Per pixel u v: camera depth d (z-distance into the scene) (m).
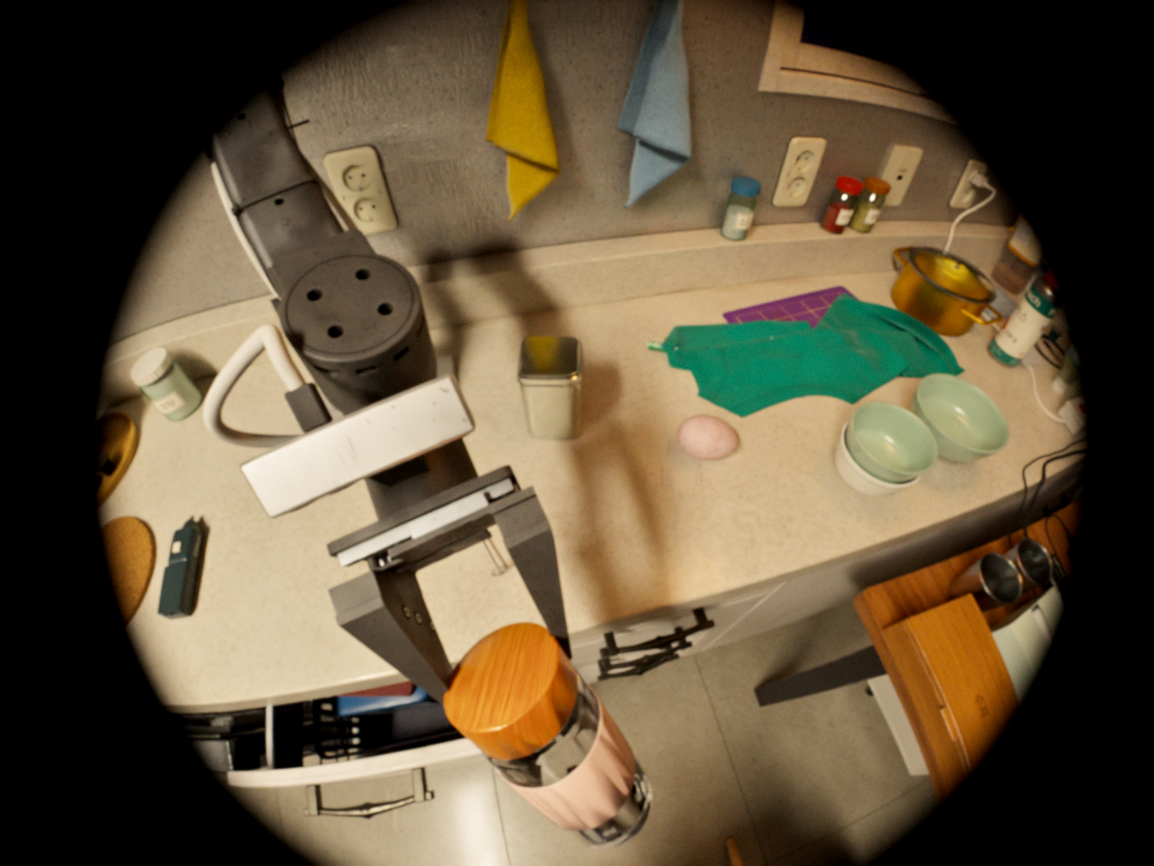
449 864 0.894
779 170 0.699
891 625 0.537
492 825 0.953
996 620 0.534
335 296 0.176
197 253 0.554
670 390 0.652
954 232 0.831
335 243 0.185
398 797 0.977
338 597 0.203
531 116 0.494
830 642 1.215
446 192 0.606
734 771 1.028
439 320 0.713
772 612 0.870
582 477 0.560
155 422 0.606
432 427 0.169
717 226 0.766
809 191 0.734
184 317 0.620
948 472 0.572
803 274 0.829
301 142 0.494
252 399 0.633
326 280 0.177
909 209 0.820
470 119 0.535
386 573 0.224
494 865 0.900
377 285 0.182
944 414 0.585
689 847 0.929
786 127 0.638
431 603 0.464
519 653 0.237
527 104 0.484
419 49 0.450
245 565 0.479
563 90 0.534
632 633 0.645
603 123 0.582
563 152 0.602
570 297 0.744
